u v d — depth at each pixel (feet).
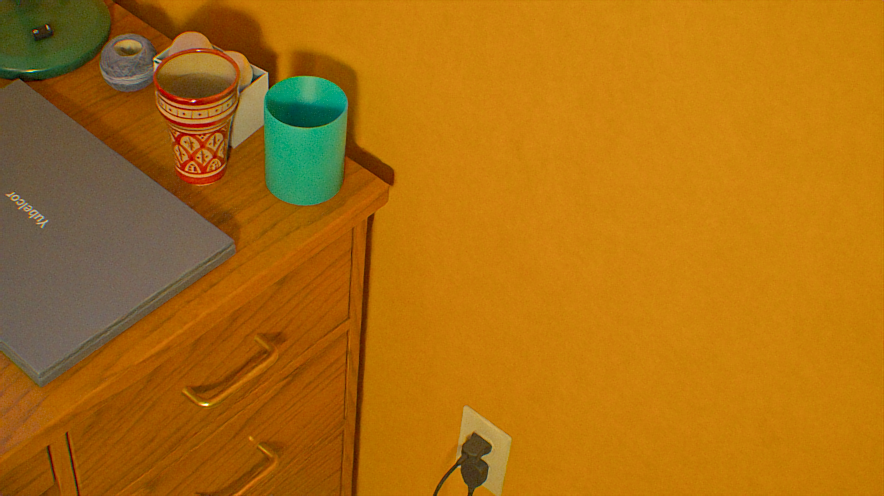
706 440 4.467
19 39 4.931
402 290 5.193
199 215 4.396
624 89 3.930
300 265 4.593
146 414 4.334
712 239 3.997
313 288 4.739
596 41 3.907
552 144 4.247
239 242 4.429
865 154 3.476
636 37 3.799
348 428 5.536
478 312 4.944
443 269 4.953
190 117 4.333
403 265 5.106
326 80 4.501
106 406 4.138
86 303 4.102
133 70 4.802
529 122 4.265
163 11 5.320
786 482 4.308
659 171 4.002
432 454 5.655
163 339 4.127
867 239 3.610
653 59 3.799
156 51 4.911
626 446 4.766
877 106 3.376
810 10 3.366
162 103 4.350
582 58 3.977
